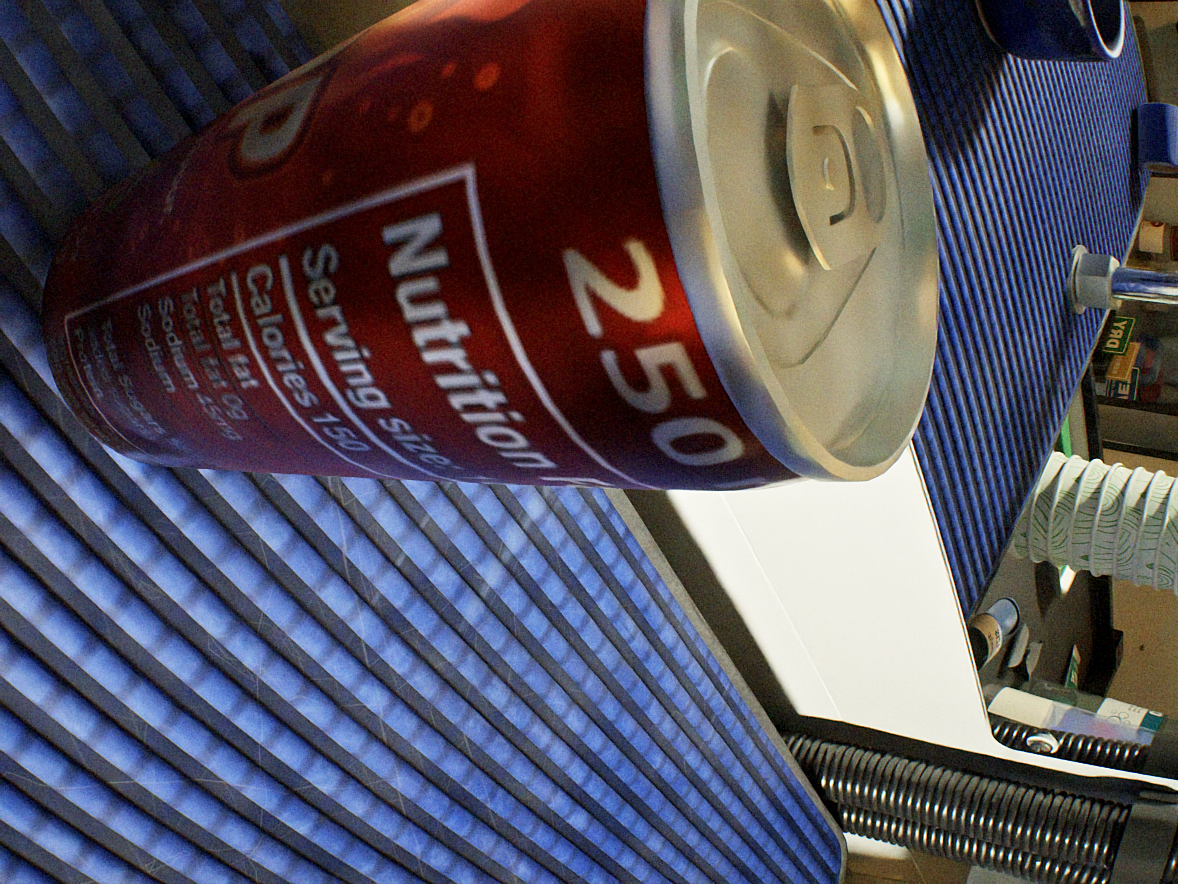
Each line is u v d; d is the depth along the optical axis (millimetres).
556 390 66
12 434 125
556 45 57
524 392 68
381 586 184
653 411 64
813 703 401
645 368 61
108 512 137
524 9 60
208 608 152
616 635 249
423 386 74
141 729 140
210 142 94
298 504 170
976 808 331
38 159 127
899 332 90
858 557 294
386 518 186
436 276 66
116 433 126
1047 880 319
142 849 137
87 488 134
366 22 225
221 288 86
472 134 61
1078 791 330
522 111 58
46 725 126
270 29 164
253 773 156
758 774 316
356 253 71
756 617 364
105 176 137
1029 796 320
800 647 367
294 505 169
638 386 62
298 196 76
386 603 186
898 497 259
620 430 67
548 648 225
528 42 59
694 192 53
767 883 323
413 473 93
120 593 138
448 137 63
